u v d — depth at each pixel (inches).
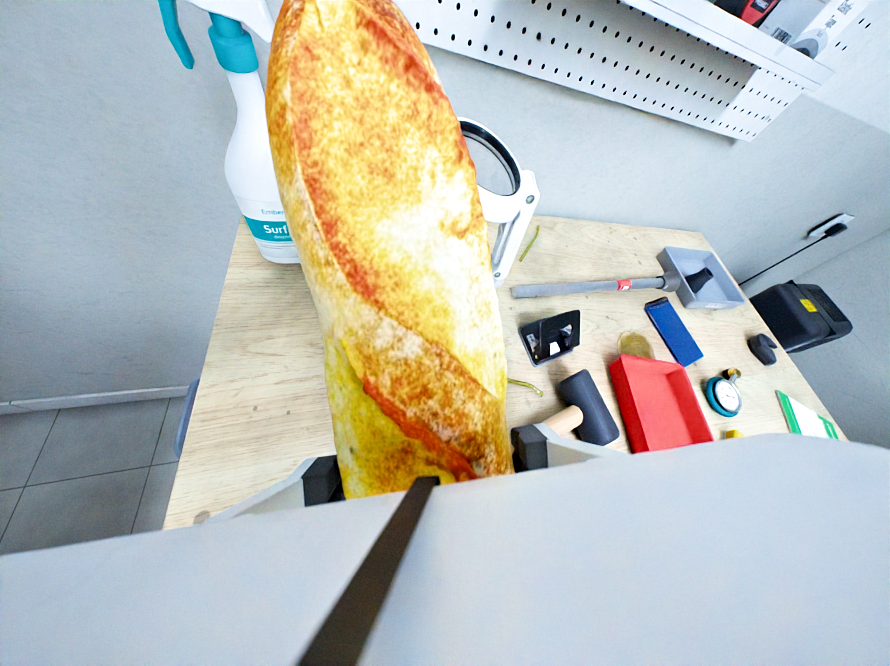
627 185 24.61
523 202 13.61
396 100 3.04
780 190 29.62
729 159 24.51
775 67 13.62
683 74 16.87
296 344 13.74
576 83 16.07
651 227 29.39
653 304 22.50
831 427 22.29
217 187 17.68
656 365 18.59
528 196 13.34
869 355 45.00
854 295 46.26
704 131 21.59
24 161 14.61
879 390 44.18
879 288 43.97
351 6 2.84
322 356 13.83
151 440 37.33
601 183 23.81
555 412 16.09
